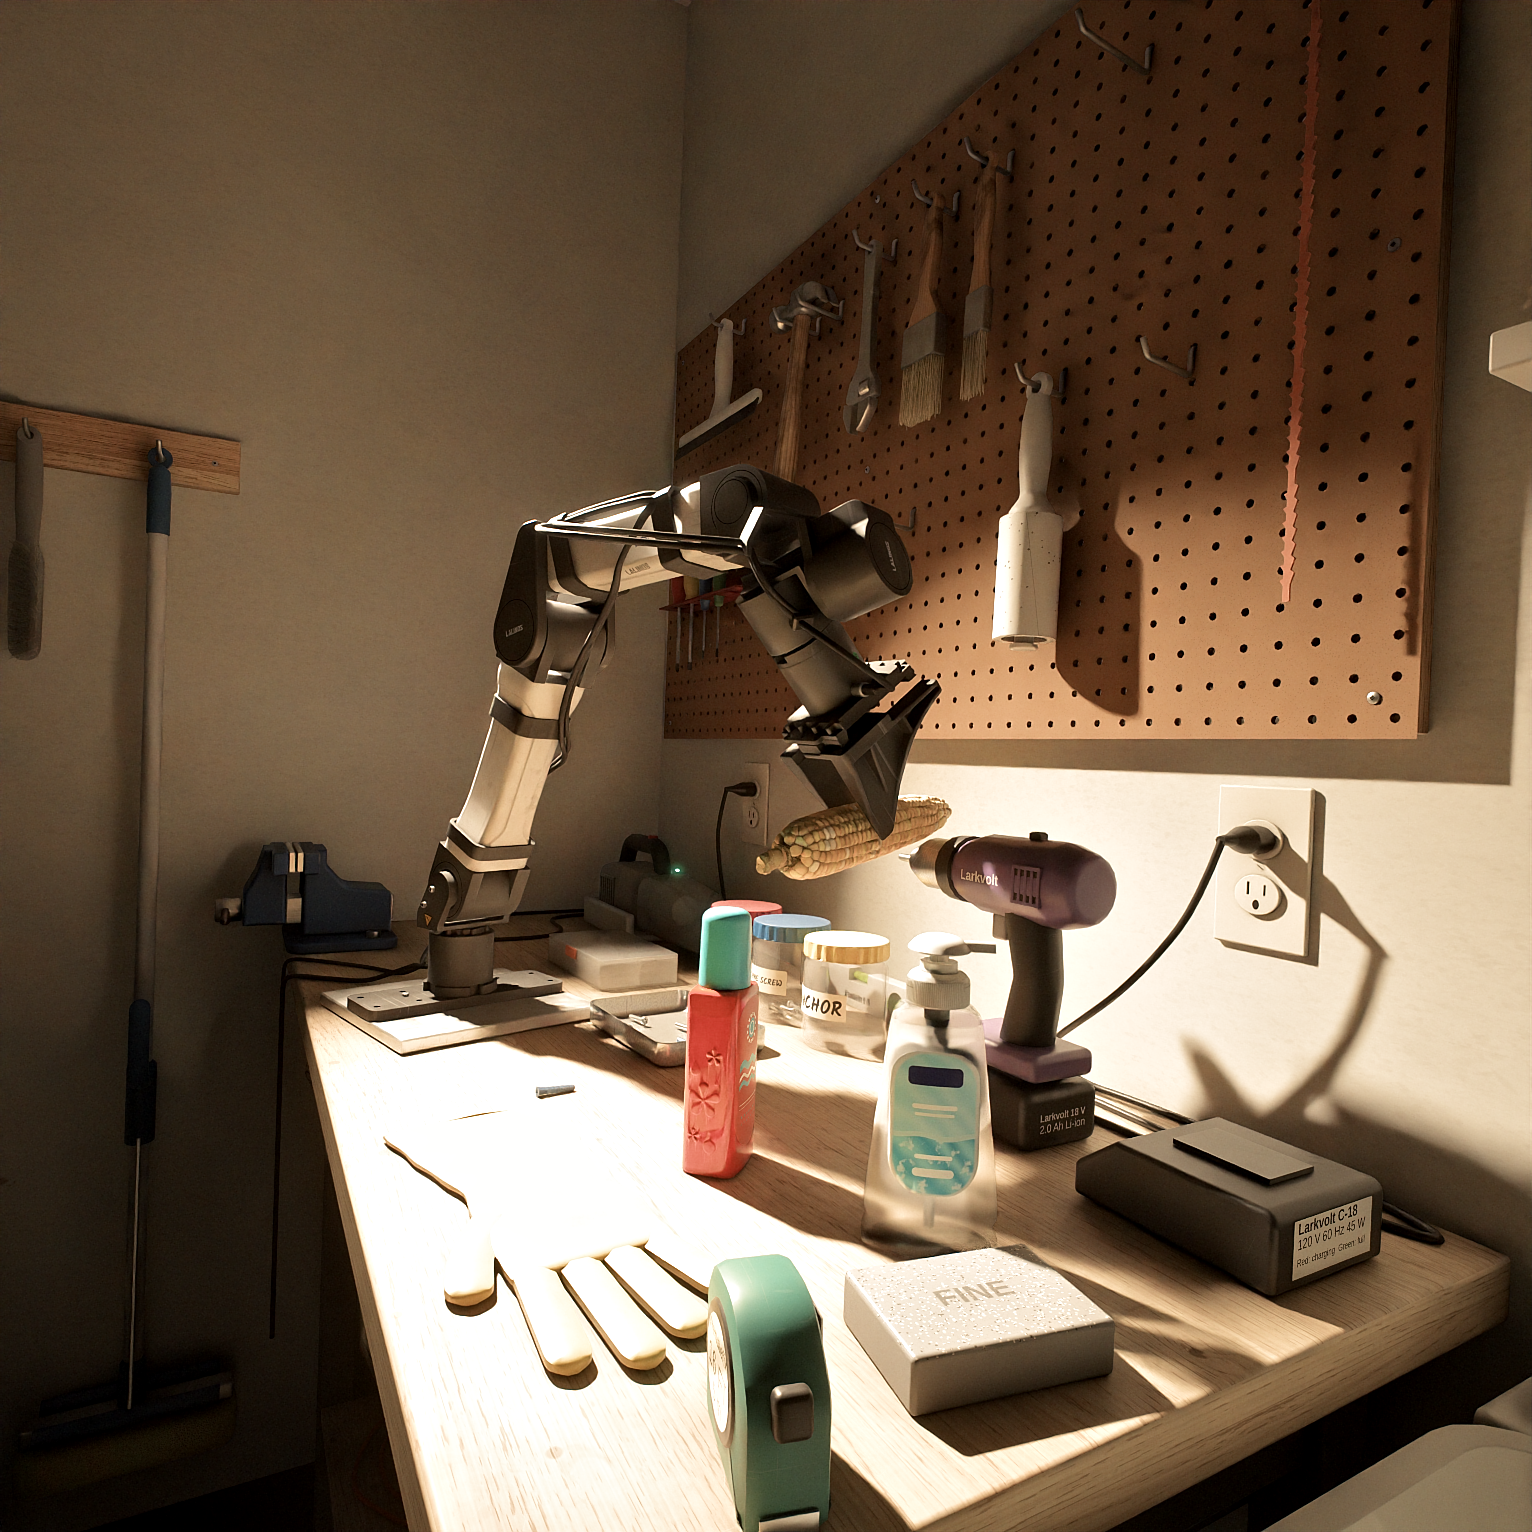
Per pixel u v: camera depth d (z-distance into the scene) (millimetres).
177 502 1276
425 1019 866
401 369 1408
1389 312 585
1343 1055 620
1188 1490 488
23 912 1208
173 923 1288
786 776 1256
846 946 847
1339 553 608
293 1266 1373
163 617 1222
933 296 918
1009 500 871
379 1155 606
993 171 857
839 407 1128
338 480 1371
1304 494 629
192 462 1267
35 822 1211
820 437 1161
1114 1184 558
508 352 1484
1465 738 563
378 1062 783
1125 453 758
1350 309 606
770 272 1284
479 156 1454
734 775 1388
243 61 1298
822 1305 458
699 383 1476
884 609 1036
